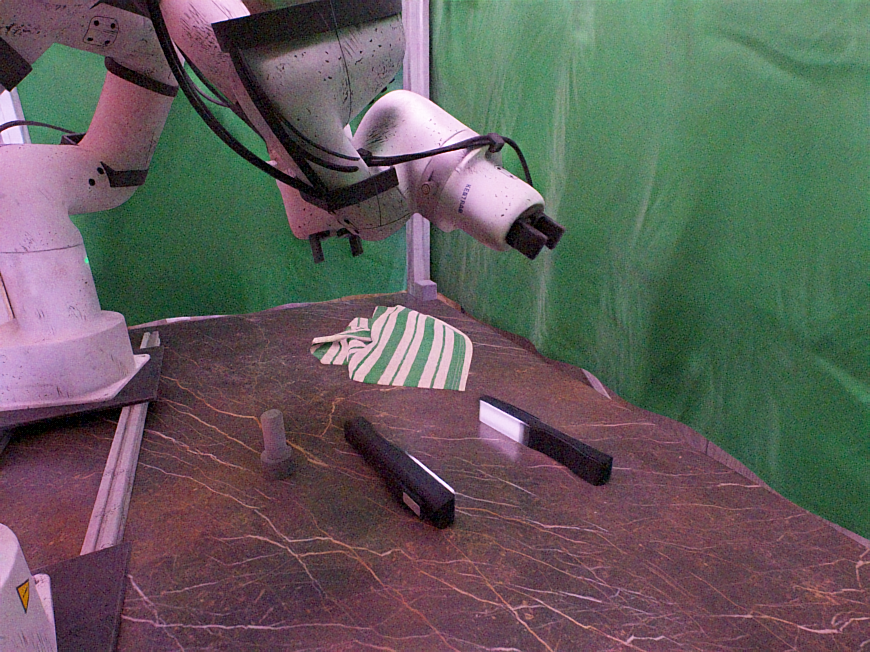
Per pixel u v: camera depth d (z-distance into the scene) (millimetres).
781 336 417
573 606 318
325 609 315
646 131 518
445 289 1027
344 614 312
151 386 567
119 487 402
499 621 307
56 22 267
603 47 546
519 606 318
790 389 411
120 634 298
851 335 362
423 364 686
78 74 712
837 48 354
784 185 400
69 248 516
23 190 472
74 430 522
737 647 291
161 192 816
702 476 448
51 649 254
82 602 291
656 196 508
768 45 393
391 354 720
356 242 431
